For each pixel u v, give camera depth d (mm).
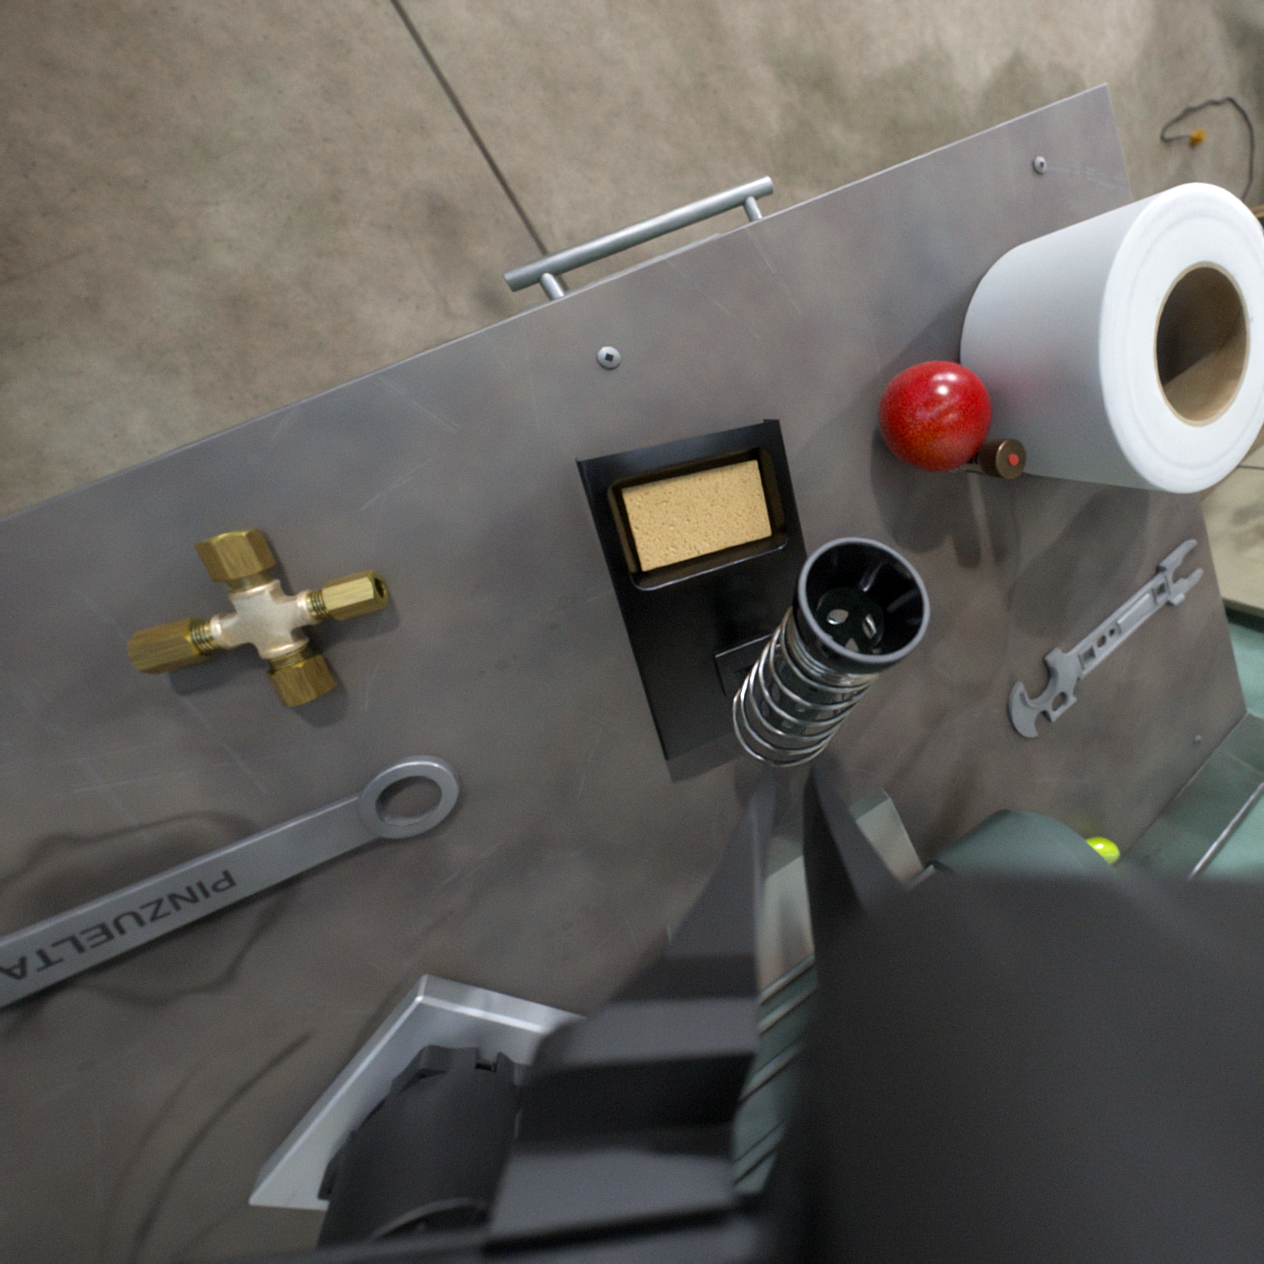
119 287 759
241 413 831
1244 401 315
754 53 1102
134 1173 216
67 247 734
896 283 321
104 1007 206
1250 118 1865
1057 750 445
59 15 706
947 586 369
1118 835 501
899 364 329
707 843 312
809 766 337
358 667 228
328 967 237
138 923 203
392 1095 234
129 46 736
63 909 198
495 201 940
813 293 298
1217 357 323
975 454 315
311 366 860
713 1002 79
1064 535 416
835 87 1188
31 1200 204
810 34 1149
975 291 348
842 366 312
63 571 187
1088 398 270
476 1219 209
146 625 198
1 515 737
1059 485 406
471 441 236
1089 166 379
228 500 203
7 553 181
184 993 216
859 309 312
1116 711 475
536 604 256
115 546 192
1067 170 370
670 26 1027
